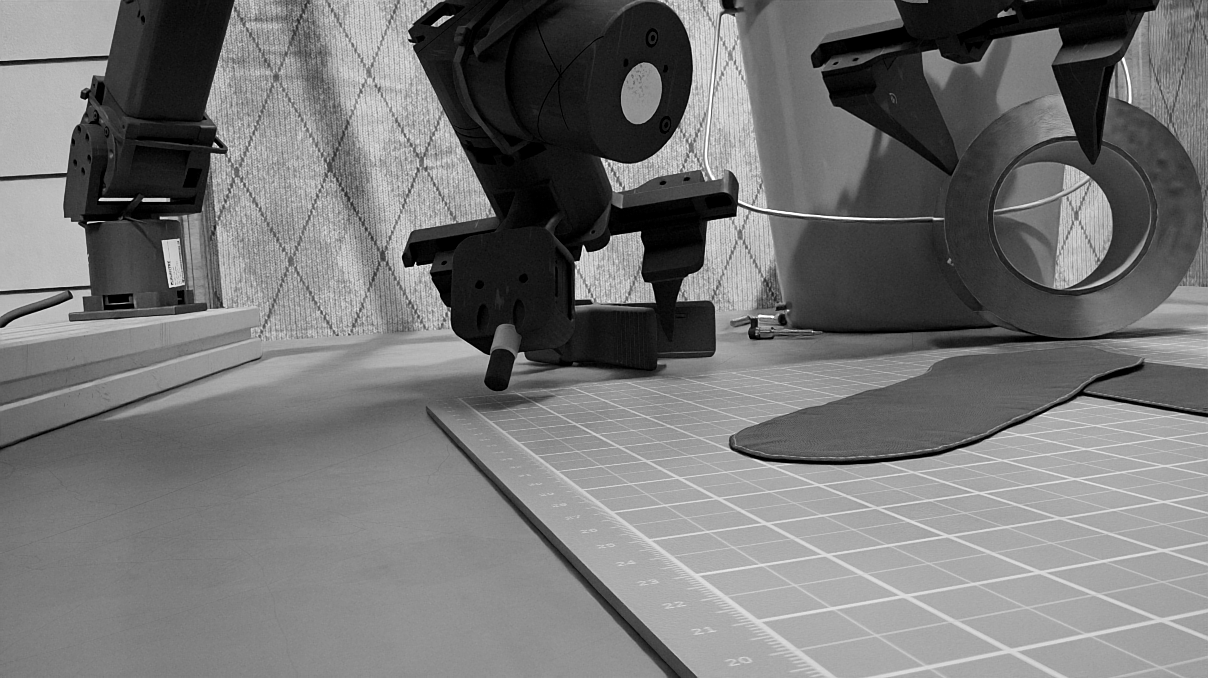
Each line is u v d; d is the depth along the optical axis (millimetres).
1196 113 983
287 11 1009
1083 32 462
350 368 661
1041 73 654
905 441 276
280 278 1028
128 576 209
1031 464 249
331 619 176
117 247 678
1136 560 171
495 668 150
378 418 421
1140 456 250
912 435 284
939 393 359
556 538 210
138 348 544
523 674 147
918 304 668
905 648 140
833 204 682
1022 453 262
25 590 203
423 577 197
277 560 215
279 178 1021
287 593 192
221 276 1024
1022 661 133
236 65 1009
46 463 357
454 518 243
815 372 463
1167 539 181
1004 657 135
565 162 460
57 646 170
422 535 229
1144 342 503
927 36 490
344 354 784
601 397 422
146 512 269
